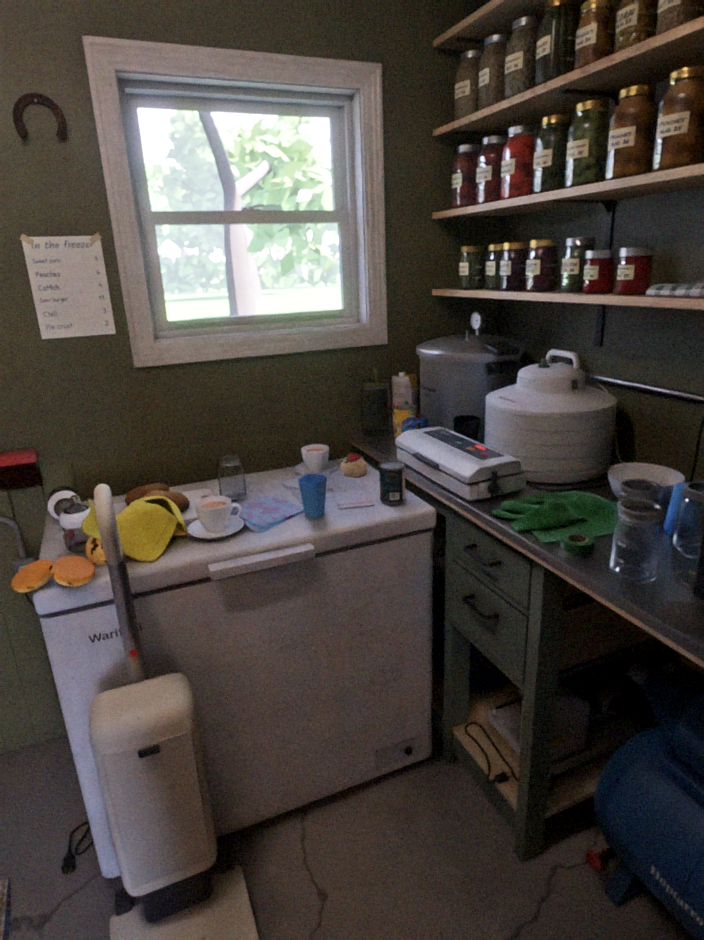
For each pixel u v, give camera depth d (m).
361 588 1.509
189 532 1.396
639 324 1.537
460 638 1.675
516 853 1.522
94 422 1.745
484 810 1.653
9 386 1.633
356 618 1.530
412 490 1.737
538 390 1.524
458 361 1.767
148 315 1.712
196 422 1.862
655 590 1.019
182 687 1.200
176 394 1.814
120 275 1.647
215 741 1.467
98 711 1.142
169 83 1.628
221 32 1.592
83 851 1.576
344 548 1.473
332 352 1.973
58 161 1.532
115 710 1.138
